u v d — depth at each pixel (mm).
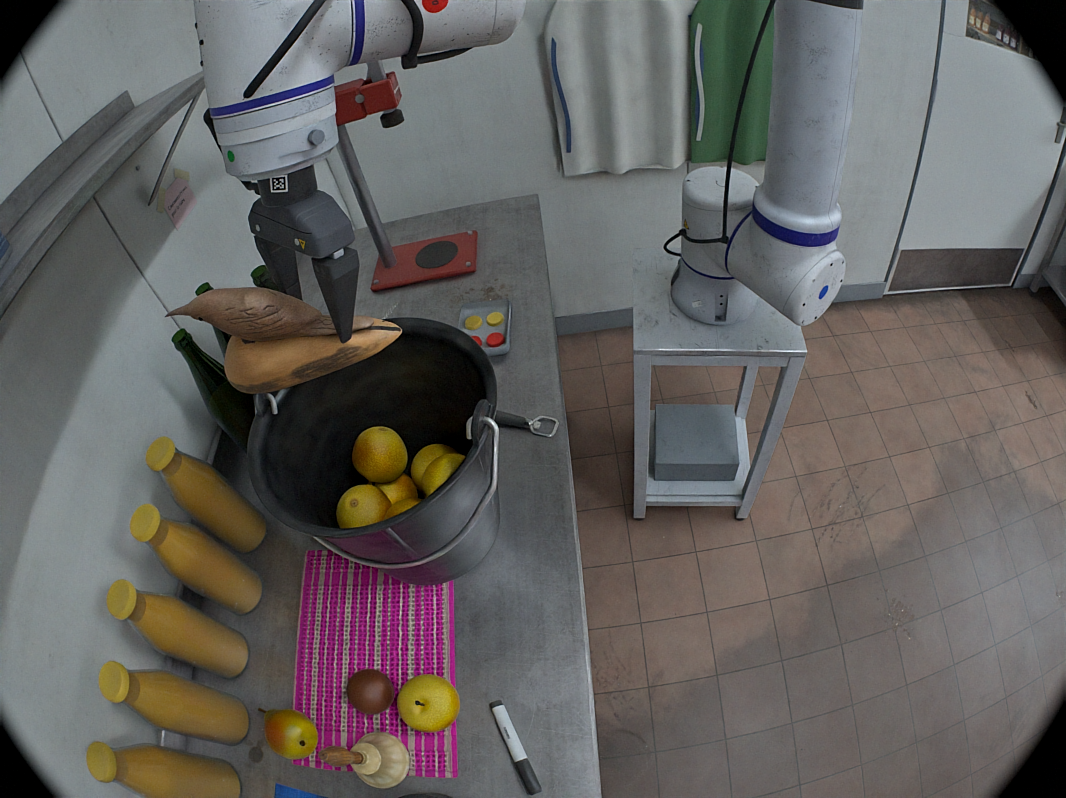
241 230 1067
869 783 1023
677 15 1194
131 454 682
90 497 577
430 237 1268
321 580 765
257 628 728
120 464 653
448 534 611
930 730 1056
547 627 681
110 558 593
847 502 1588
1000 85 1188
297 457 675
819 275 795
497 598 717
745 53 1272
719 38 1242
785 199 741
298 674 673
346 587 753
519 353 985
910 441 1663
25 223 406
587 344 2197
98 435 613
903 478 1587
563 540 755
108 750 378
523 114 1498
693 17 1195
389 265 1188
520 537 769
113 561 598
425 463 767
